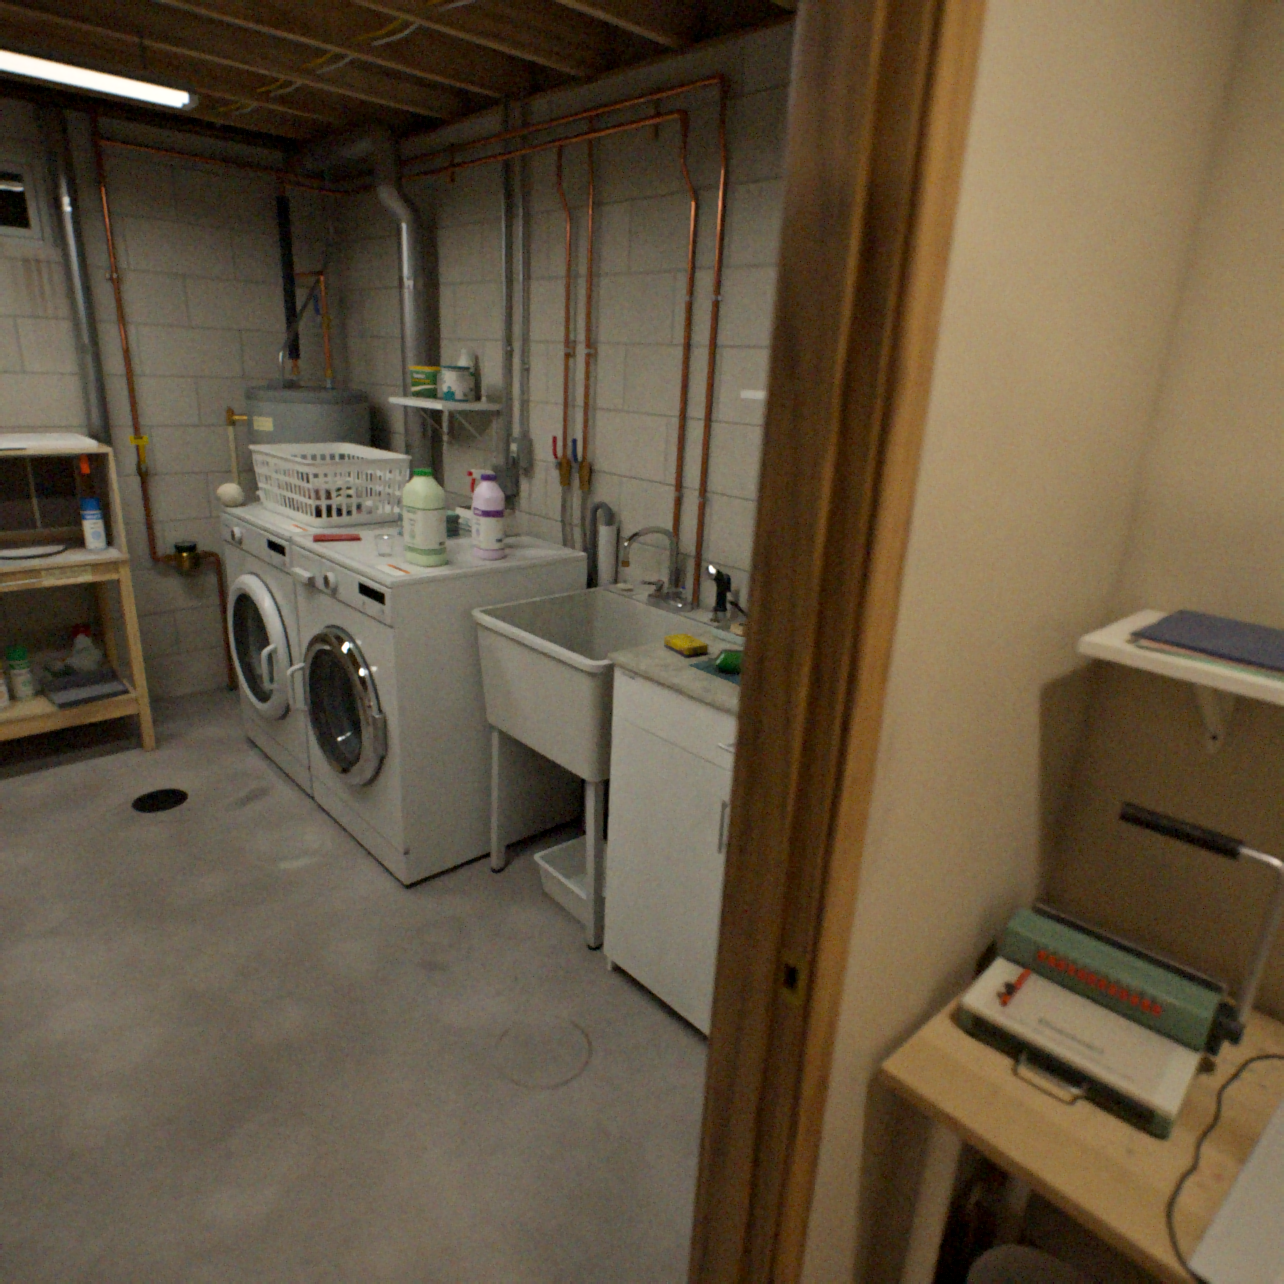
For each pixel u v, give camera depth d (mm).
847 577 771
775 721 851
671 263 2447
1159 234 1022
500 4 2367
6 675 3409
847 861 866
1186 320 1123
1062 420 973
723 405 2398
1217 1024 1024
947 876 1096
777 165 2131
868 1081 1095
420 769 2527
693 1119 1868
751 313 2271
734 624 2205
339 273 3950
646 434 2647
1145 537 1204
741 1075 986
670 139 2369
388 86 2988
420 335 3346
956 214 699
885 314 698
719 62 2204
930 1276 1152
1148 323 1070
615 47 2589
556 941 2418
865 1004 1025
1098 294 951
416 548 2463
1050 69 764
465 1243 1582
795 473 793
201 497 3800
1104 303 968
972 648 969
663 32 2275
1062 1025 1078
